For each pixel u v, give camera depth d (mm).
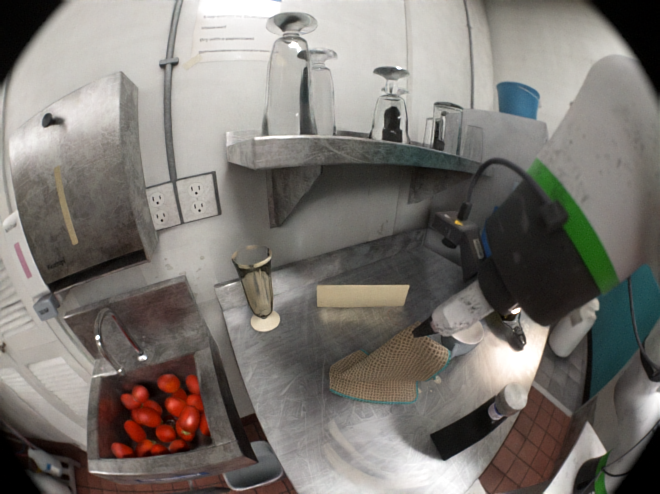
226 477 465
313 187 527
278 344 439
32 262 119
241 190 435
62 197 139
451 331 137
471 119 523
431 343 237
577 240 52
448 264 744
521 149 414
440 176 605
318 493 179
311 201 543
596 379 515
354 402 325
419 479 185
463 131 570
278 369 383
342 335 467
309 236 590
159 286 387
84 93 92
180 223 385
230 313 511
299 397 332
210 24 199
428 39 434
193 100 285
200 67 252
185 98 273
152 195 318
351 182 580
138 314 371
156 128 271
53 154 98
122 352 367
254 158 185
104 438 163
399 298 536
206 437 339
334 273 669
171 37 169
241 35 249
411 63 464
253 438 841
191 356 428
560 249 63
